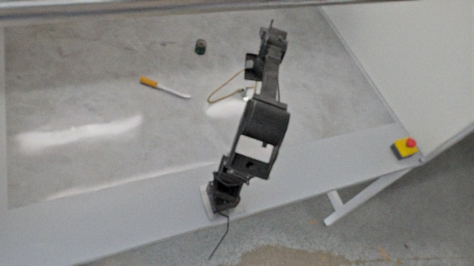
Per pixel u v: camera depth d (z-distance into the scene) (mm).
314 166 1263
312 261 1954
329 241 2041
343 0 401
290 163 1249
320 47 1644
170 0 319
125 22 1467
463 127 1224
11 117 1121
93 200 1031
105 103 1225
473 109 1180
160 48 1426
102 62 1323
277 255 1932
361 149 1353
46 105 1172
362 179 1276
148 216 1039
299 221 2072
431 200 2358
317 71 1546
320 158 1289
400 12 1381
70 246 949
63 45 1330
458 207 2373
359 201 1749
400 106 1464
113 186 1067
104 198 1041
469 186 2497
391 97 1501
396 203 2286
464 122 1217
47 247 936
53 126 1135
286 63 1533
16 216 963
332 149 1323
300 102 1422
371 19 1527
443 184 2457
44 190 1016
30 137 1097
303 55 1586
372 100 1518
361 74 1598
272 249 1945
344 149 1336
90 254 949
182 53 1436
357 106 1478
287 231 2022
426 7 1273
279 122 600
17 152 1062
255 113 599
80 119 1170
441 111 1291
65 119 1158
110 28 1430
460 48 1184
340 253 2014
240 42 1546
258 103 613
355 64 1629
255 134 609
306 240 2015
